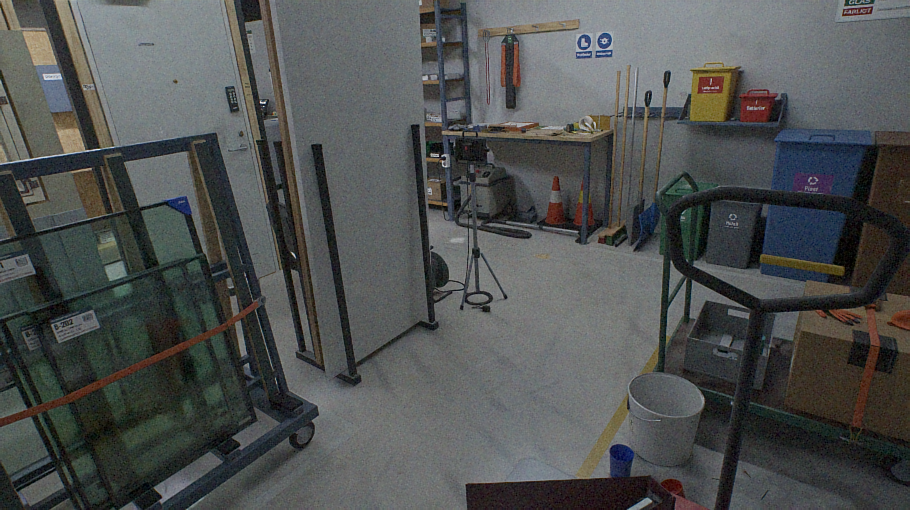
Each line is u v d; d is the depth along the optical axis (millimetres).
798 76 3407
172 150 1725
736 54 3580
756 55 3511
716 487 1813
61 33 2660
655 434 1869
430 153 5065
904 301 1938
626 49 4016
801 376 1837
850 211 891
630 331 2852
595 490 723
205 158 1793
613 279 3513
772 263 1001
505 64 4653
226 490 1926
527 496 727
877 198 2925
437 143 5166
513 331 2923
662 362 2133
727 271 3532
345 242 2380
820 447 1964
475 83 4971
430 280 2889
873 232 2995
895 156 2809
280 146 2257
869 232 3007
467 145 2926
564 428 2143
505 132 4350
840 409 1797
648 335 2801
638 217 4115
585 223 4120
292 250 3360
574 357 2639
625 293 3301
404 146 2567
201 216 1908
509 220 4909
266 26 1988
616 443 2044
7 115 2599
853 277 3146
